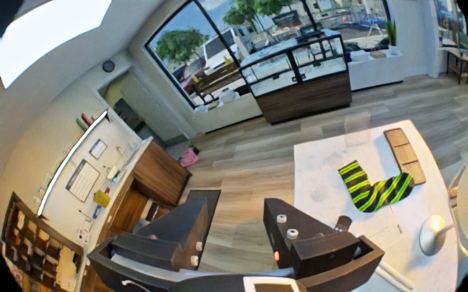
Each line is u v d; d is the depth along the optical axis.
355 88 1.556
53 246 0.467
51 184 0.671
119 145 1.764
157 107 2.693
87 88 1.310
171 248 0.051
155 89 2.469
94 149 1.398
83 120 1.247
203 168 2.239
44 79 0.456
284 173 1.456
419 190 0.212
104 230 0.942
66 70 0.765
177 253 0.051
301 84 1.493
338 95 1.444
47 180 0.647
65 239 0.654
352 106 1.501
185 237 0.069
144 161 1.594
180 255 0.054
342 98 1.453
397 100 1.101
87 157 1.290
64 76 0.798
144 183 1.532
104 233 0.929
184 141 3.386
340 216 0.336
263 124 2.215
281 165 1.544
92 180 1.298
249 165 1.790
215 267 1.077
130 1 0.782
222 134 2.646
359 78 1.431
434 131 0.590
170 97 2.684
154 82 2.454
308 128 1.684
